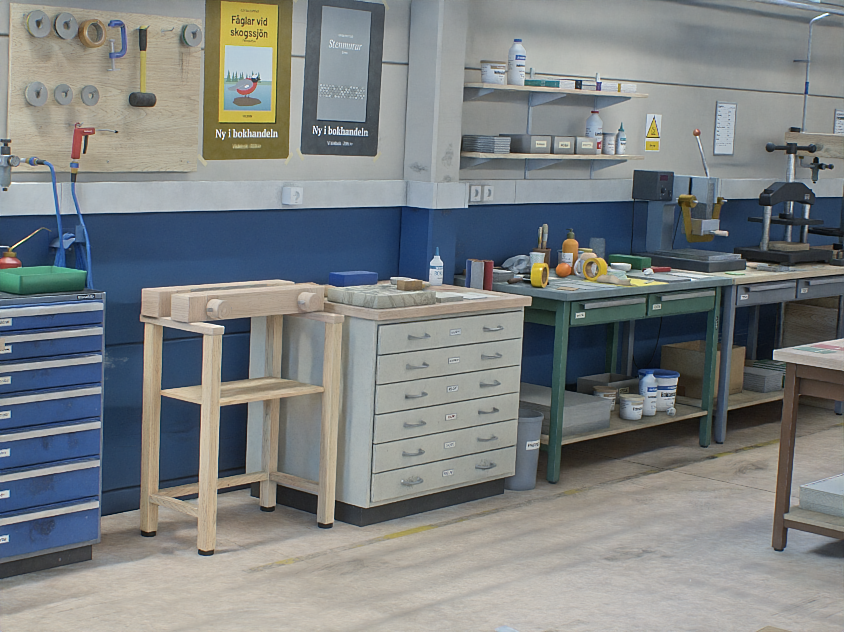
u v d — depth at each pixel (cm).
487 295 722.9
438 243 772.6
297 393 648.2
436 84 759.6
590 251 860.7
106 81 636.8
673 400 856.9
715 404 881.0
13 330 593.8
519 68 806.8
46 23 607.4
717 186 897.2
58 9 615.8
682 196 886.2
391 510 683.4
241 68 693.2
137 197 651.7
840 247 1022.1
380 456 665.6
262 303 640.0
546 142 820.4
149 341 630.1
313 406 681.1
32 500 574.9
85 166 634.3
